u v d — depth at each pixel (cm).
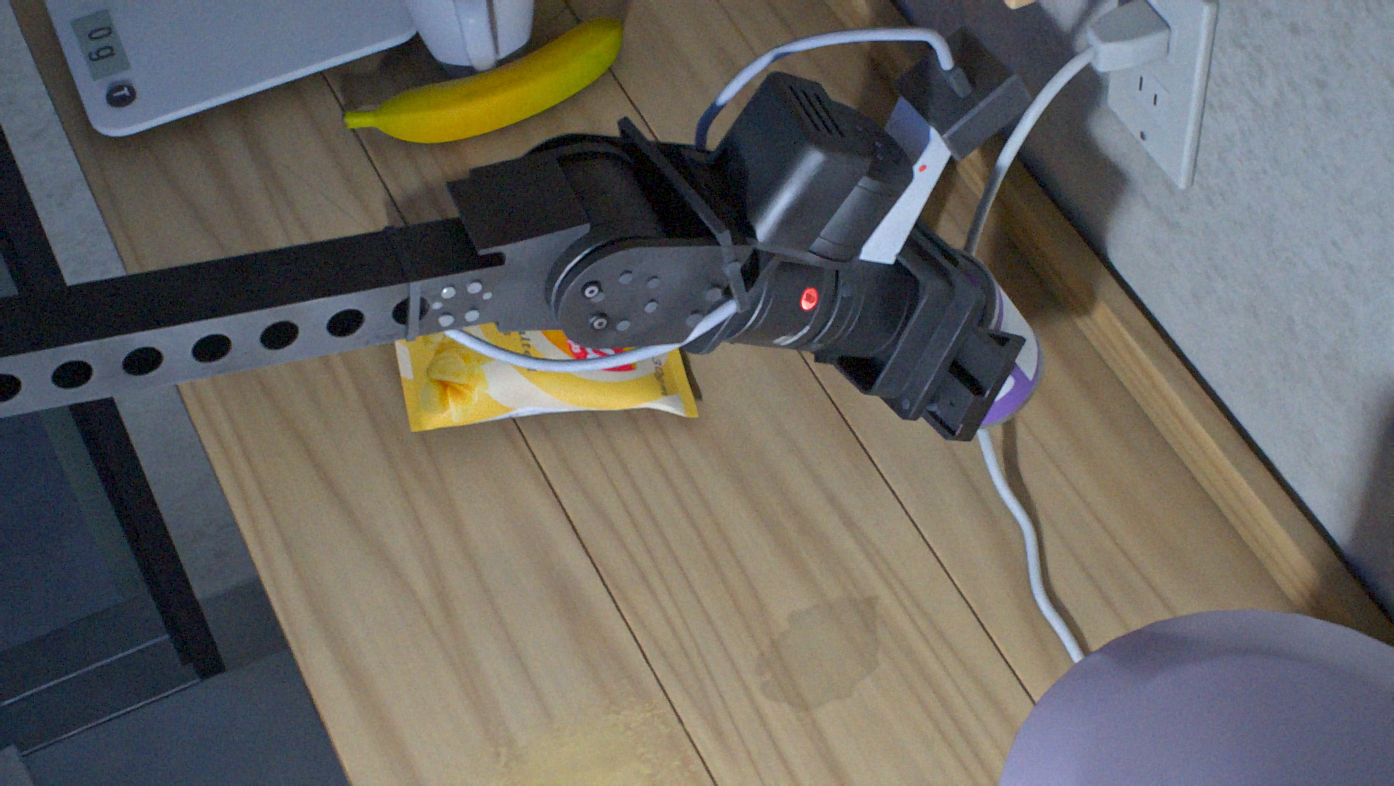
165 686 218.0
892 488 122.4
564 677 116.2
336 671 117.2
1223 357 118.0
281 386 128.9
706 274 97.5
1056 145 127.0
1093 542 119.4
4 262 188.4
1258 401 116.3
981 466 122.8
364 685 116.6
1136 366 122.8
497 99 138.1
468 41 133.8
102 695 217.8
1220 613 91.1
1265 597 116.7
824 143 95.9
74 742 215.2
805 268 102.3
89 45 144.4
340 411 127.6
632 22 145.4
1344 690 87.2
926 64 102.7
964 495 121.7
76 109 143.6
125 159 140.6
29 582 226.6
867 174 98.0
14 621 223.9
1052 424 124.2
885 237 104.9
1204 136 110.8
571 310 95.8
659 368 126.4
